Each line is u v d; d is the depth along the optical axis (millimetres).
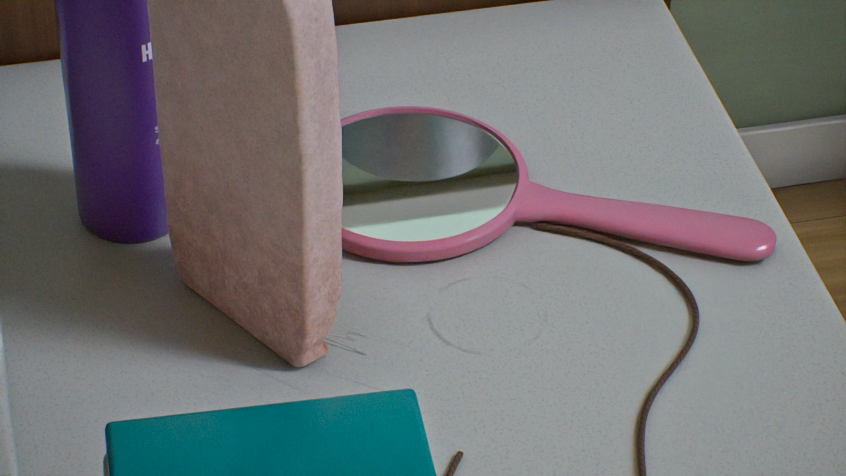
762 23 2219
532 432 950
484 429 951
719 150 1106
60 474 929
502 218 1046
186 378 975
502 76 1155
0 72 1156
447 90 1145
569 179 1087
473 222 1045
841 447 943
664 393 969
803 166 2335
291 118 889
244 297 985
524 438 947
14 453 723
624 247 1042
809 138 2312
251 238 956
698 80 1153
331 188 919
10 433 729
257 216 944
